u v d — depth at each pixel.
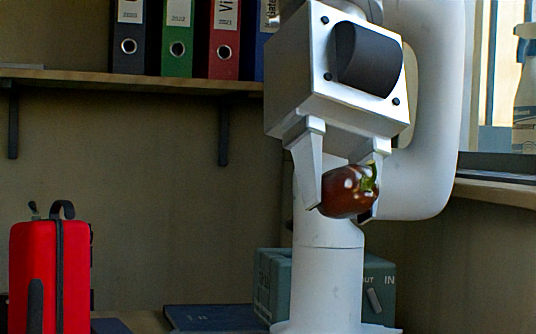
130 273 2.091
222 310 1.378
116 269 2.082
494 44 2.392
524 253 0.991
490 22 2.395
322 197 0.521
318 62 0.536
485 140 2.385
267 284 1.097
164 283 2.112
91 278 2.068
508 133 2.402
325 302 0.882
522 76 1.423
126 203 2.082
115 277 2.082
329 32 0.555
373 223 1.493
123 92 2.070
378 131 0.565
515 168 1.198
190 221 2.121
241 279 2.159
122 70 1.783
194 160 2.118
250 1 1.918
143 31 1.790
